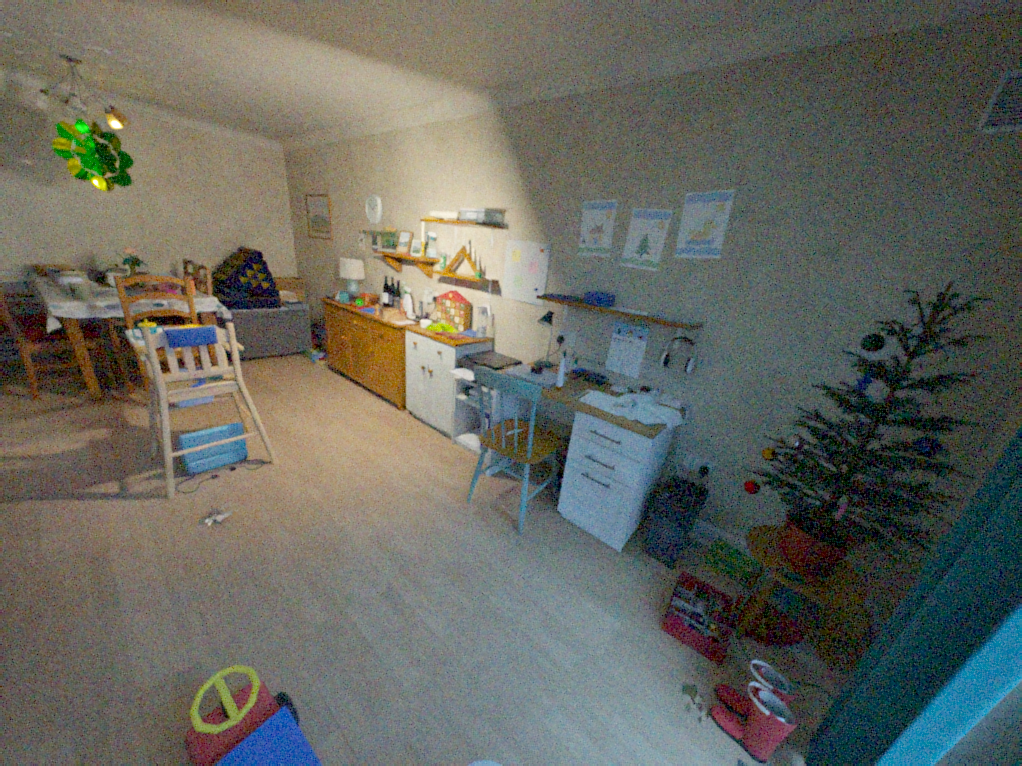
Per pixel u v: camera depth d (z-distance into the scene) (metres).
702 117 1.622
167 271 3.907
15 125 2.955
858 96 1.310
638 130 1.802
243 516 1.838
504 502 2.164
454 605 1.509
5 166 2.978
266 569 1.570
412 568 1.657
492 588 1.604
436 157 2.739
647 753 1.118
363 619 1.412
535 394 1.614
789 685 1.151
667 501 1.770
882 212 1.334
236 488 2.025
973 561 0.777
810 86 1.383
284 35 1.888
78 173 2.658
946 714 0.792
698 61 1.581
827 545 1.281
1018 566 0.725
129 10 1.822
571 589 1.644
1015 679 0.719
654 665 1.369
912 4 1.177
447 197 2.755
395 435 2.763
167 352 1.797
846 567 1.418
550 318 2.216
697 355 1.852
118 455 2.182
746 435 1.786
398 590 1.545
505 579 1.656
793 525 1.366
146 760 0.985
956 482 1.361
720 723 1.196
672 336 1.911
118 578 1.460
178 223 3.857
